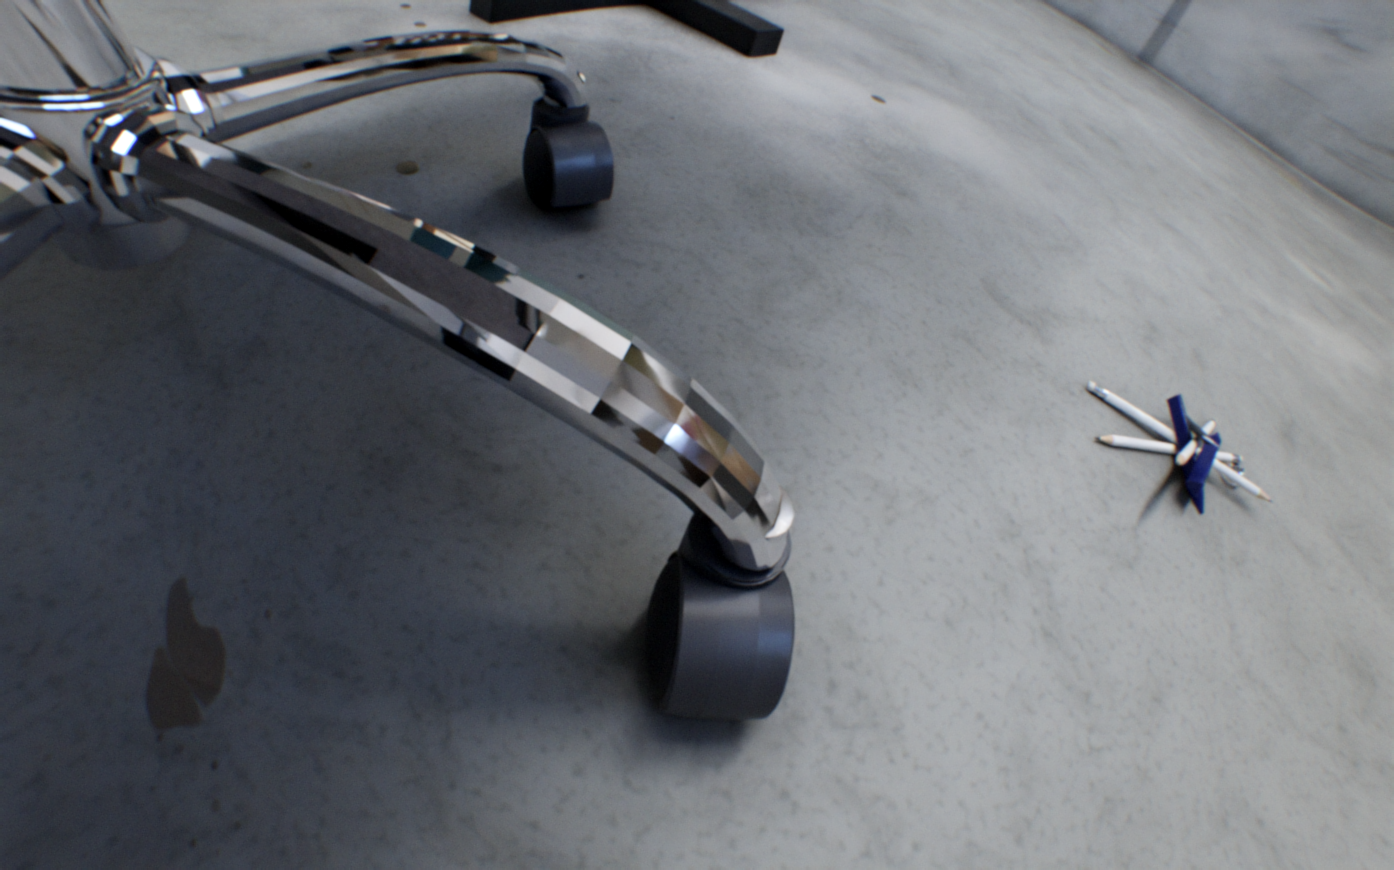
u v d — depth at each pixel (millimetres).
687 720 250
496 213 399
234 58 458
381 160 408
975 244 532
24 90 140
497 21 590
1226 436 484
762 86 619
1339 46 1515
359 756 206
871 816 242
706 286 404
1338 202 1583
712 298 398
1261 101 1683
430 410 302
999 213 586
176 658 200
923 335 432
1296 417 560
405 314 169
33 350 254
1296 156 1686
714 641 216
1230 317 647
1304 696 334
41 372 249
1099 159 827
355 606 239
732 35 659
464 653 242
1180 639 336
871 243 484
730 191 477
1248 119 1732
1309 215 1276
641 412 184
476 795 211
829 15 876
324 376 296
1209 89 1771
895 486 348
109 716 182
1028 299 503
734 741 249
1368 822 290
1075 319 508
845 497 335
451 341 171
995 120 769
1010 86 917
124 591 207
